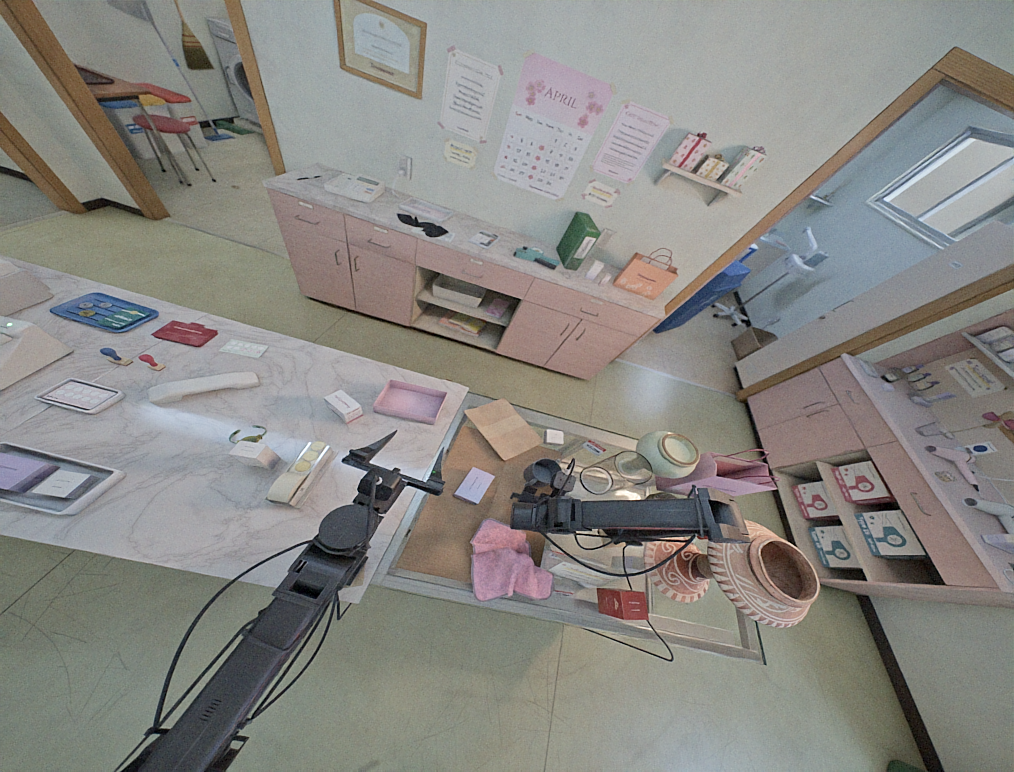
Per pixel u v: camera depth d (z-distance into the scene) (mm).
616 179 1523
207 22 2909
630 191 1557
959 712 1433
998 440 1677
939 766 1413
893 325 1967
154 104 2533
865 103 1168
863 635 1759
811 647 1640
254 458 628
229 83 3246
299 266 1883
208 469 679
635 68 1199
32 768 864
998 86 1072
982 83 1073
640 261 1599
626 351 2771
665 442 830
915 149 2892
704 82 1197
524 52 1214
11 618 1011
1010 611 1433
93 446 650
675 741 1263
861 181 3276
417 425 877
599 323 1834
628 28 1119
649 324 1771
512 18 1148
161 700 355
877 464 1736
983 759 1335
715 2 1038
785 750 1341
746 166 1318
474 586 672
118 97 2020
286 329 1988
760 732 1356
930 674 1547
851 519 1788
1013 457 1608
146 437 685
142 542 580
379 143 1579
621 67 1203
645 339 3040
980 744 1356
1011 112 1126
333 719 1061
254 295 2088
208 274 2093
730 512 518
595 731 1217
